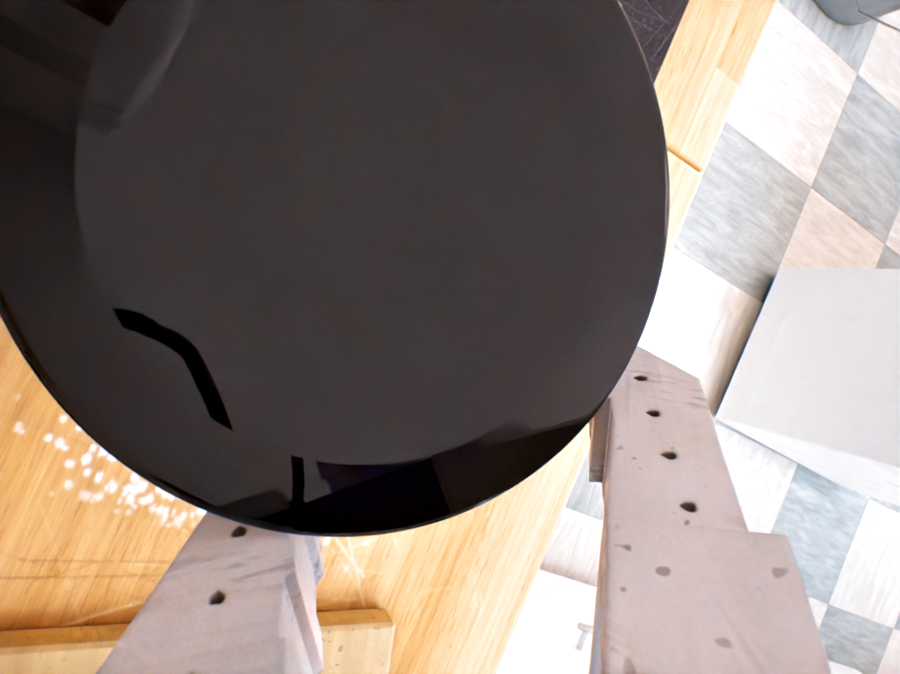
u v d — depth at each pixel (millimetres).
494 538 272
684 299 1445
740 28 292
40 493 207
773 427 1322
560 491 283
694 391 102
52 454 207
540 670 754
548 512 281
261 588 73
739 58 294
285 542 79
